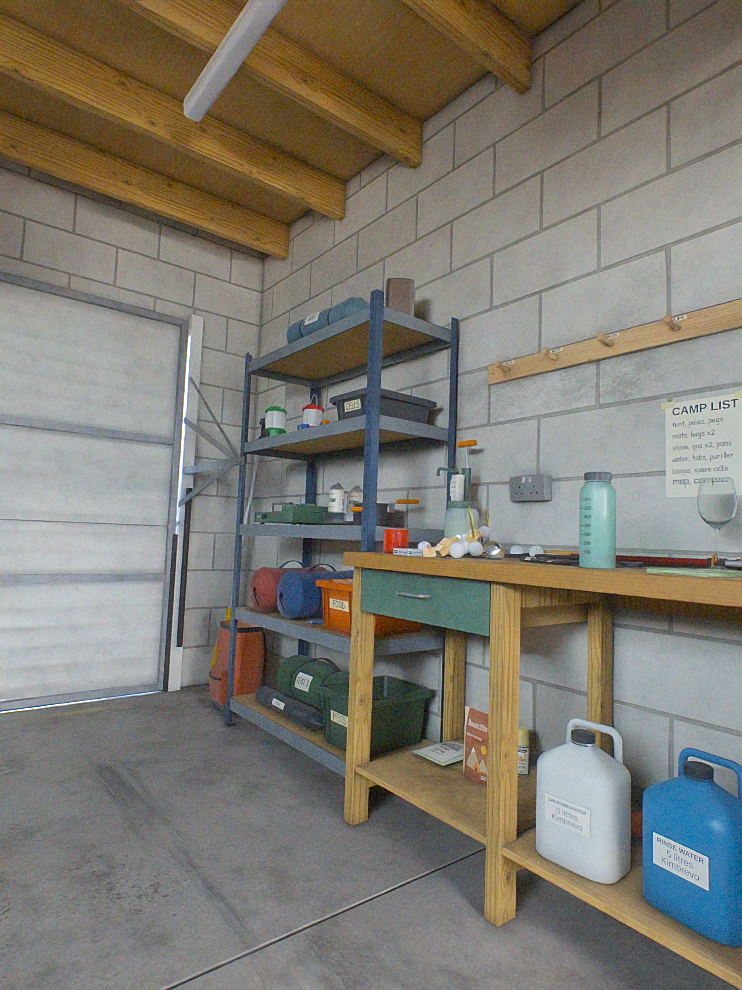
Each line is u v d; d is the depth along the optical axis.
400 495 2.596
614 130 1.911
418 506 2.499
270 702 2.602
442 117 2.579
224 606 3.602
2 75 2.492
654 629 1.681
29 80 2.248
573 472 1.924
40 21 2.217
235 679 2.923
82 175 2.896
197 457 3.536
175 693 3.288
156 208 3.117
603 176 1.926
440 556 1.738
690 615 1.567
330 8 2.117
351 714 1.902
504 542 2.123
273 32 2.210
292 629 2.385
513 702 1.463
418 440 2.482
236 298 3.735
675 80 1.759
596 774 1.299
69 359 3.115
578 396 1.933
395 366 2.697
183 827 1.811
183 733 2.647
